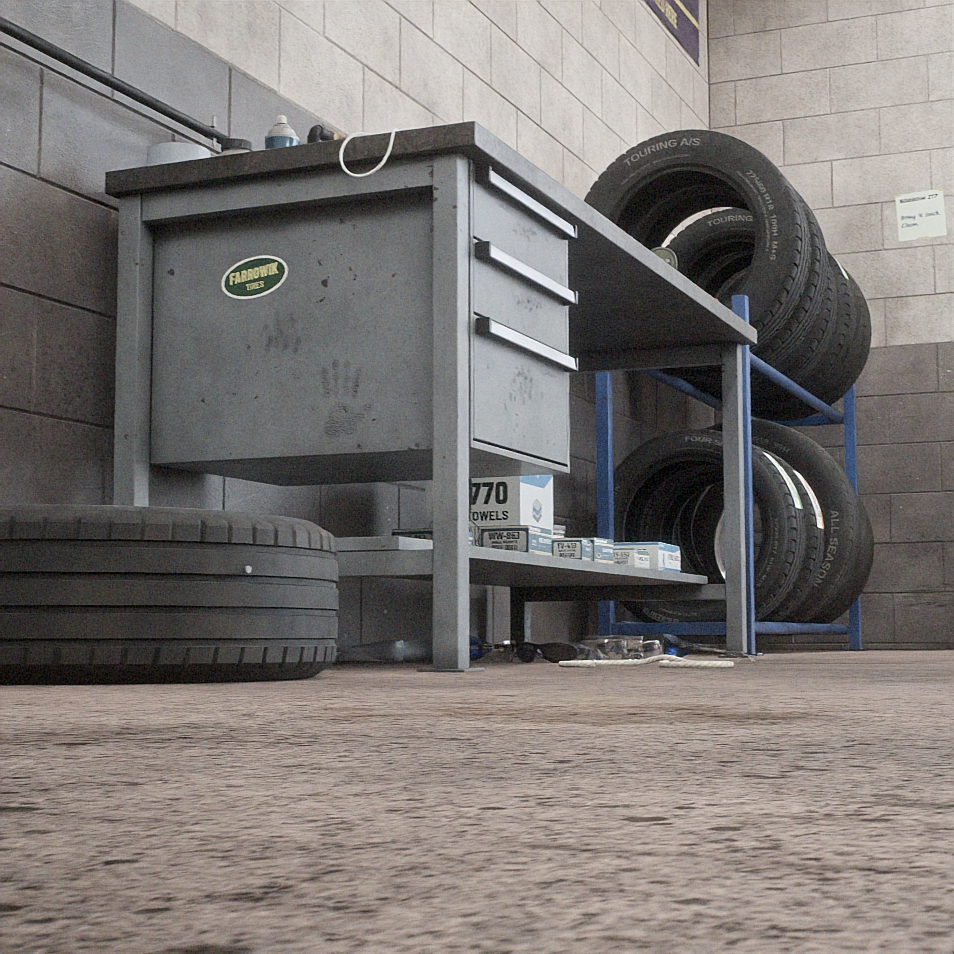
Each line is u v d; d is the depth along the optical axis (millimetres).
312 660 2004
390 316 2642
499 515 3630
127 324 2787
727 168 4883
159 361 2812
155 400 2808
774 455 5178
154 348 2818
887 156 6617
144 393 2790
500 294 2705
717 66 6939
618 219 5234
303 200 2676
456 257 2551
